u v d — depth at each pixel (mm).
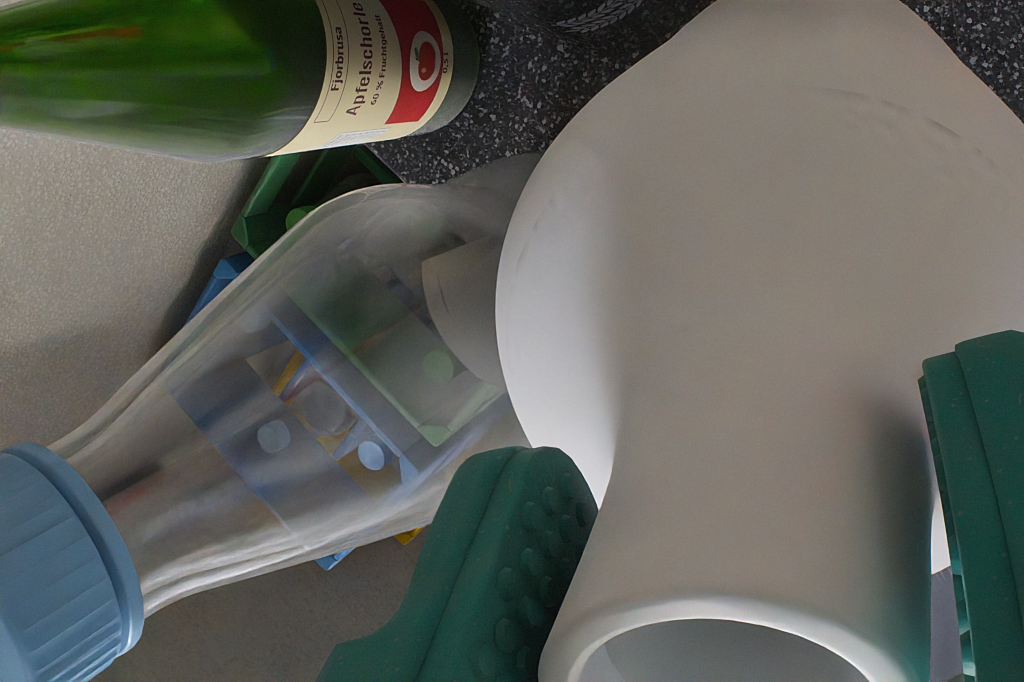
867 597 52
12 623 76
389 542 1345
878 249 79
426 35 294
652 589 55
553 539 78
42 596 81
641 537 61
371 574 1271
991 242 78
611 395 94
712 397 74
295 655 1076
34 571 81
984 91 85
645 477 69
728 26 100
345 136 282
